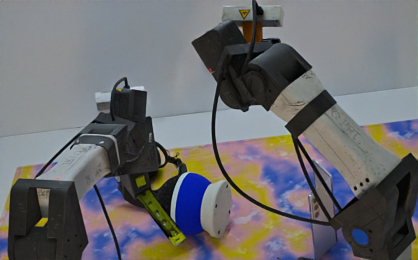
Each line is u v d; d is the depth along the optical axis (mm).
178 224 1843
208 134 2234
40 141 2322
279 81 1225
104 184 2115
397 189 1194
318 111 1222
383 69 2261
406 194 1240
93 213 2025
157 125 2305
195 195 1834
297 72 1261
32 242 1299
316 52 2237
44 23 2198
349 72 2266
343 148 1215
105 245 1922
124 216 1999
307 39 2218
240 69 1279
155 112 2330
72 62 2254
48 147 2291
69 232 1297
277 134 2190
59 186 1297
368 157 1208
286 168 2064
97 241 1938
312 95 1232
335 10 2177
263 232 1883
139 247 1900
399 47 2228
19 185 1314
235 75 1298
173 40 2221
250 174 2065
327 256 1791
